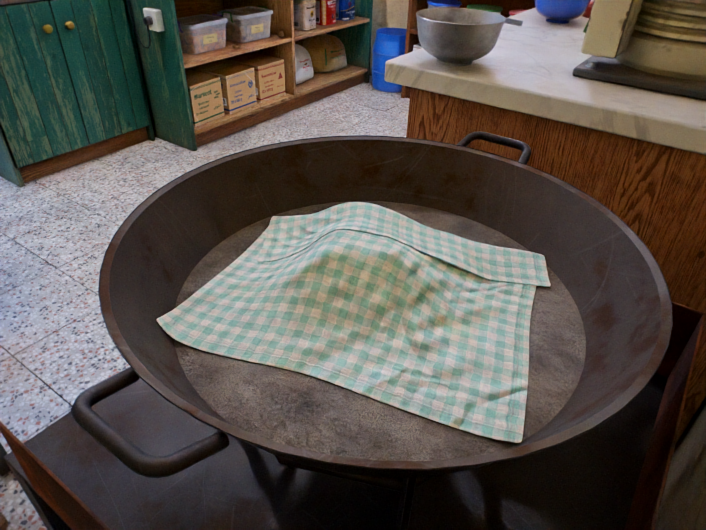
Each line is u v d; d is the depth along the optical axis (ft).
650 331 1.221
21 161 7.288
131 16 7.626
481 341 1.432
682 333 1.997
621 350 1.280
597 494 1.690
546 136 2.254
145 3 7.616
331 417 1.218
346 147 2.060
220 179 1.841
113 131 8.258
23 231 6.488
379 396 1.266
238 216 1.889
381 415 1.226
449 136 2.527
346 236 1.574
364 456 1.138
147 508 1.607
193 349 1.387
